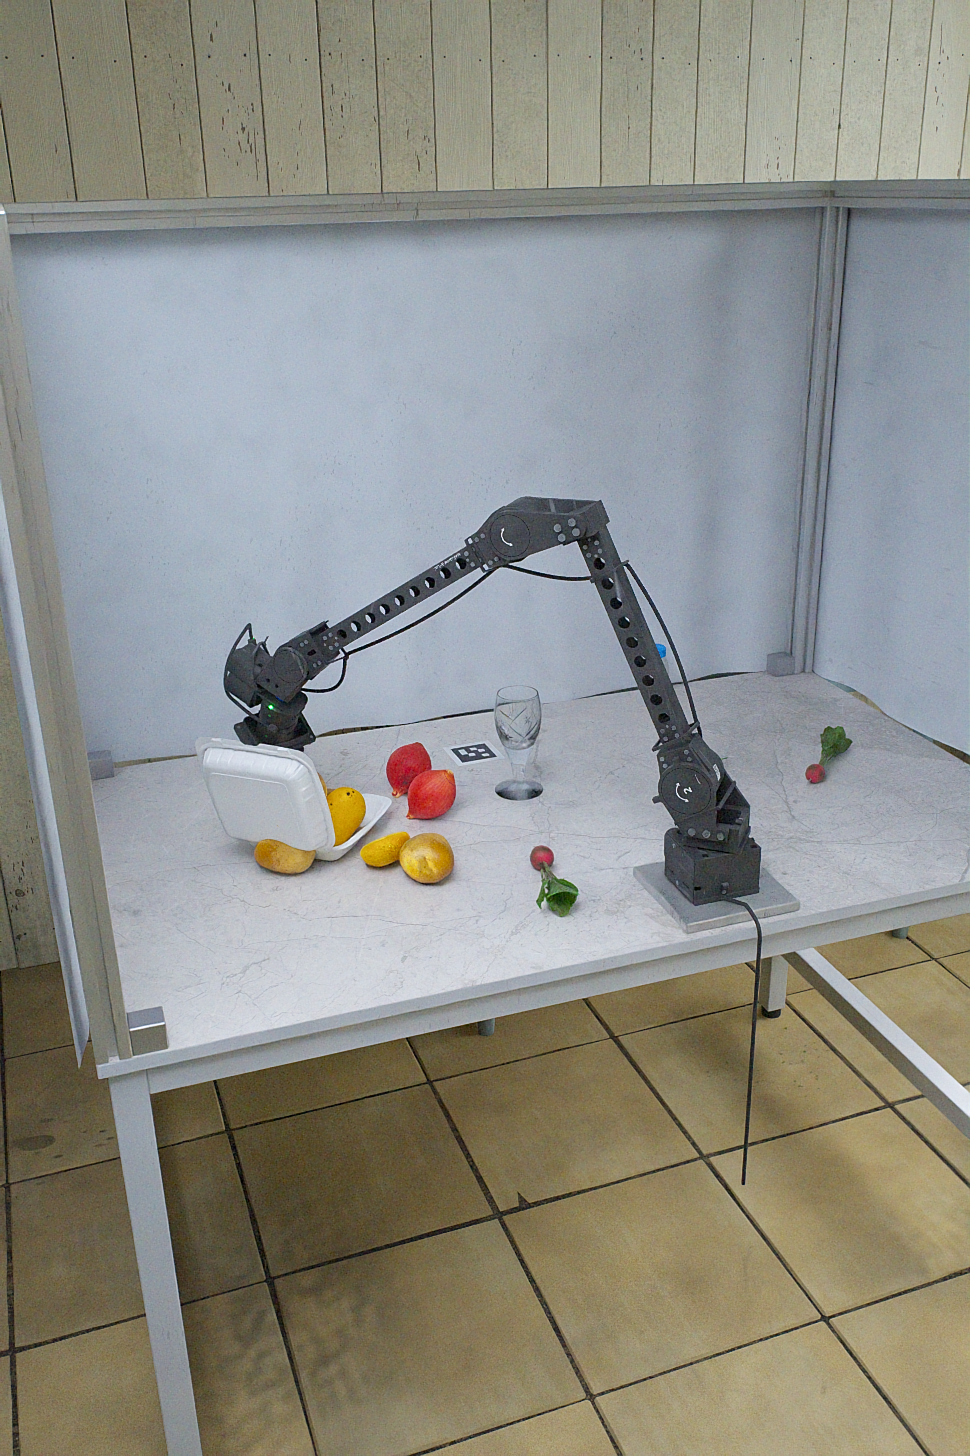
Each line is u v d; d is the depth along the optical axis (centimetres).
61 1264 221.8
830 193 219.8
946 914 180.9
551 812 200.3
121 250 192.6
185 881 183.1
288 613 219.9
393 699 232.1
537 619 235.5
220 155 258.5
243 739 196.5
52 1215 232.5
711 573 245.5
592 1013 285.3
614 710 237.9
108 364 198.0
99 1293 215.8
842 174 304.5
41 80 243.7
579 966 162.1
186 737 222.5
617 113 281.9
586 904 174.9
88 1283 217.8
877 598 233.3
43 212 182.9
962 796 202.3
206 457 207.5
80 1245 225.7
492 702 239.5
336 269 203.9
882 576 230.7
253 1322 209.6
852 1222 226.7
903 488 220.1
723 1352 202.8
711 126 289.9
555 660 239.2
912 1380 196.9
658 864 181.5
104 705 217.3
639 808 200.9
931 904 179.3
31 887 299.1
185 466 206.5
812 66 292.9
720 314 227.3
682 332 225.4
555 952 164.2
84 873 137.5
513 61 270.9
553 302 215.8
